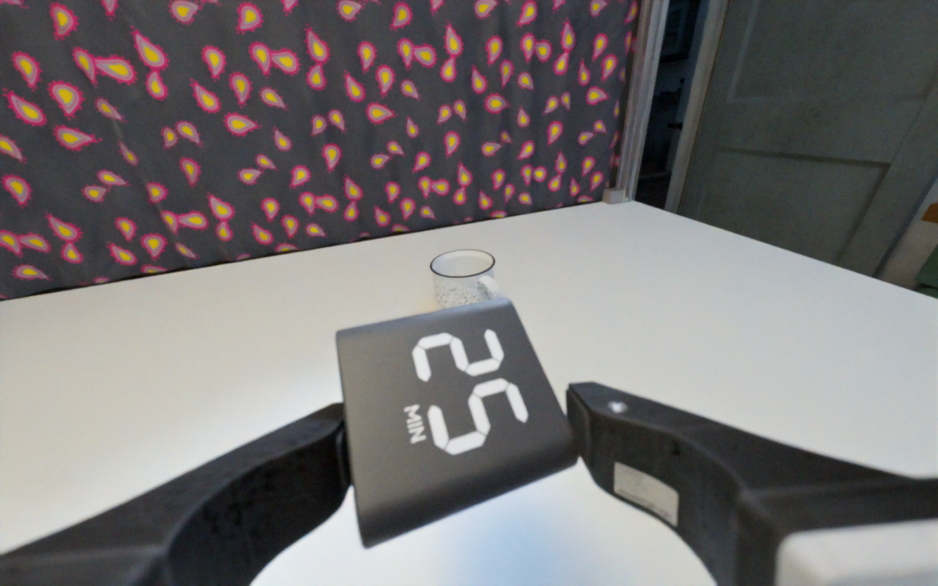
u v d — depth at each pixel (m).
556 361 0.386
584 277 0.558
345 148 0.709
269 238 0.741
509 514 0.247
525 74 0.733
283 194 0.702
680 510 0.070
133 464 0.306
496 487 0.085
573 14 0.707
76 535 0.052
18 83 0.530
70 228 0.621
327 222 0.761
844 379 0.335
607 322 0.445
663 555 0.219
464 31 0.670
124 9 0.519
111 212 0.637
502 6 0.666
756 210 1.553
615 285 0.528
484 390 0.097
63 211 0.608
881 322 0.407
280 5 0.569
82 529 0.053
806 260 0.556
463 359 0.101
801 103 1.313
